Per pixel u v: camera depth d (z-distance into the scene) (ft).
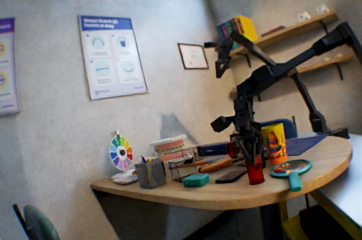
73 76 4.235
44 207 3.438
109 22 4.941
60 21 4.143
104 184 3.745
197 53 6.787
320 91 5.672
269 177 1.973
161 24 6.049
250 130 1.853
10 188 3.093
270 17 6.306
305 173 1.738
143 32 5.586
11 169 3.174
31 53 3.680
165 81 5.789
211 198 1.883
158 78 5.657
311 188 1.551
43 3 3.888
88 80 4.396
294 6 5.615
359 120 4.886
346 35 1.392
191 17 6.984
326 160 1.846
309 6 5.265
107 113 4.621
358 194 1.403
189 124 6.076
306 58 1.700
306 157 2.186
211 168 2.797
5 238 2.791
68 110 4.078
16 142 3.319
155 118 5.397
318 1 5.005
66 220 3.651
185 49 6.469
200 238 5.624
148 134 5.196
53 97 3.909
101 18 4.810
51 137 3.779
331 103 5.477
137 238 4.516
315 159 2.005
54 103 3.908
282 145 2.332
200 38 7.061
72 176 3.916
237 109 2.039
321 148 2.308
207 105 6.676
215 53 7.432
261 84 1.924
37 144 3.580
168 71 5.914
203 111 6.518
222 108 7.121
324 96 5.605
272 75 1.840
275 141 2.328
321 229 2.733
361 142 2.646
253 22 6.792
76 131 4.124
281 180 1.787
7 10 3.324
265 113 7.194
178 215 5.333
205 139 6.378
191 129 6.092
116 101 4.802
